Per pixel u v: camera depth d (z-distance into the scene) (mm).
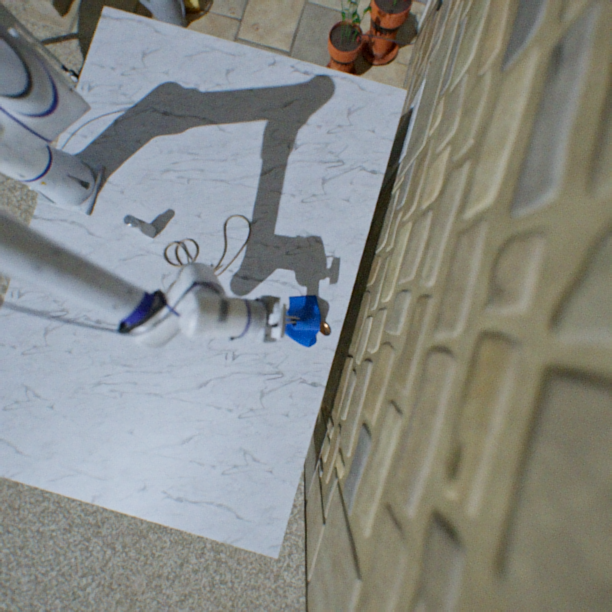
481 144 416
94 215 752
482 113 442
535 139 290
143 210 753
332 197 757
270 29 1521
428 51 1050
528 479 193
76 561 1377
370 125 768
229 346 735
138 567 1377
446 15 911
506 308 262
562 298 212
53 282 328
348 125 768
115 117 766
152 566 1377
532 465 193
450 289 377
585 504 157
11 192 1469
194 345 735
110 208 753
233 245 749
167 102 769
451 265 392
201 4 1526
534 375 217
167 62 775
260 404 728
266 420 726
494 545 210
